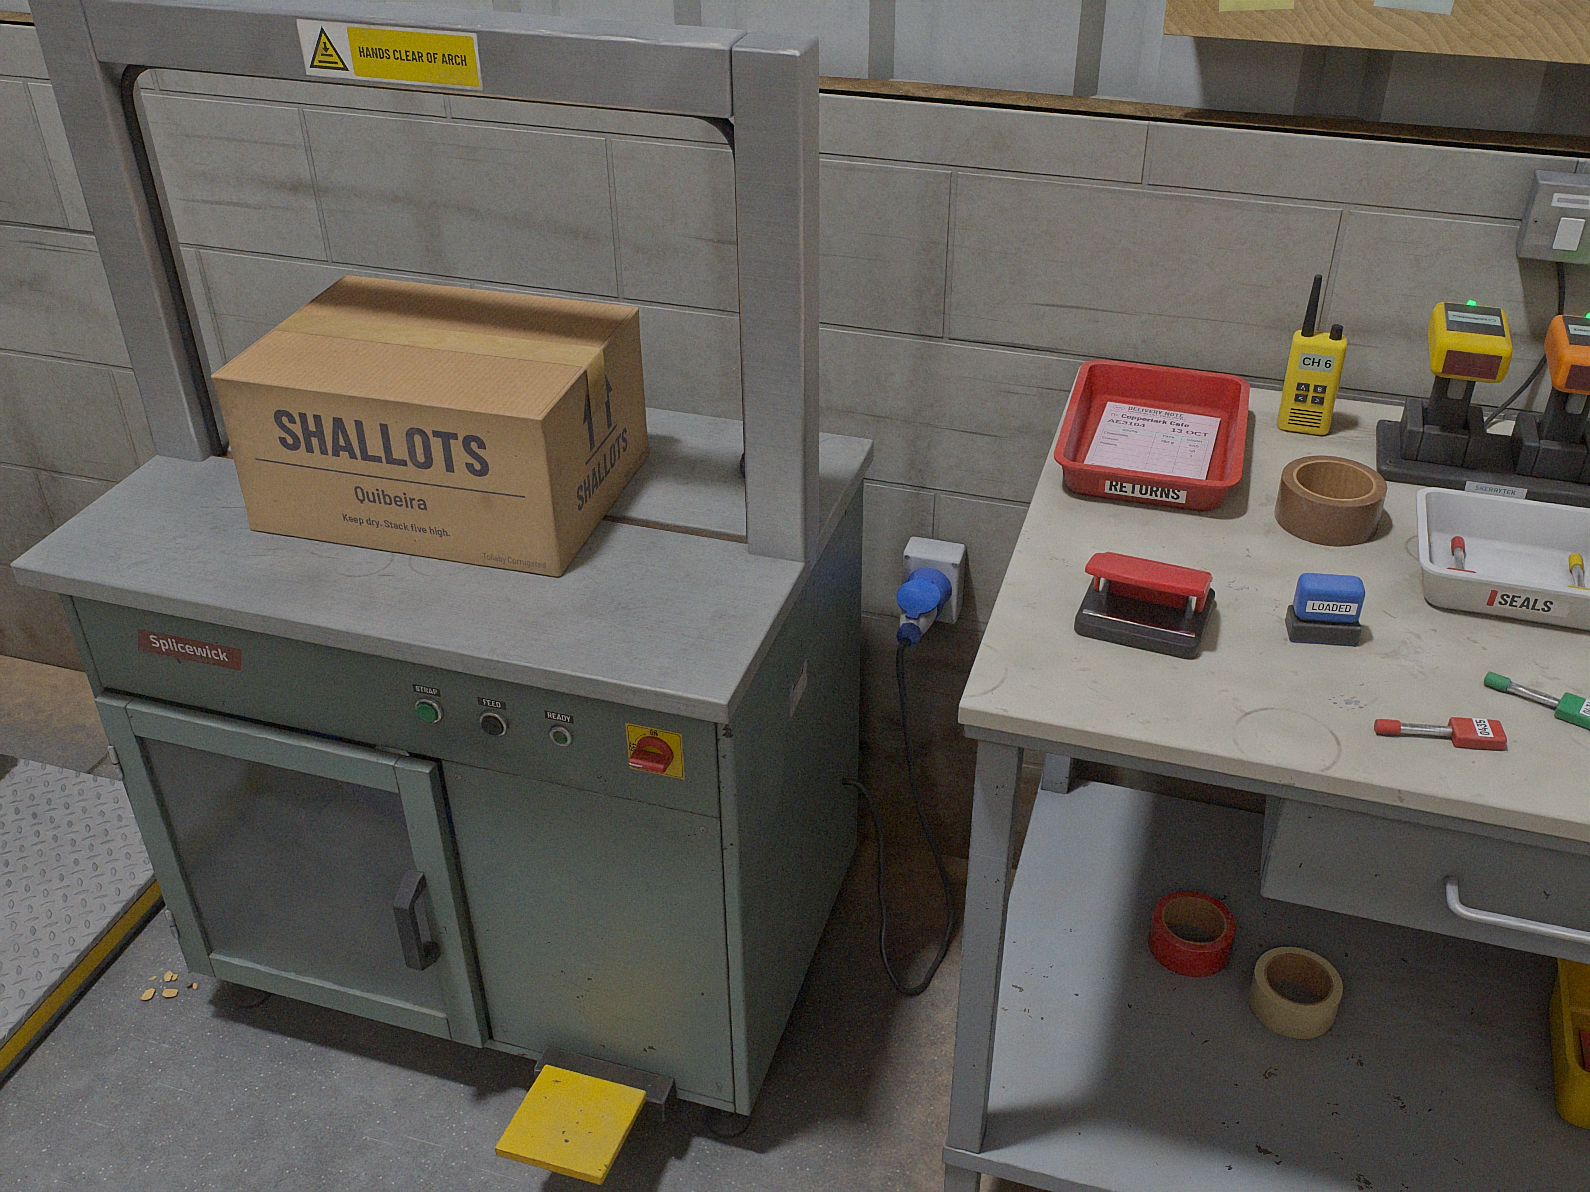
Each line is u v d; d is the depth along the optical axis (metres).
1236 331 1.801
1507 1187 1.644
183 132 2.097
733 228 1.925
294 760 1.758
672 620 1.590
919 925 2.296
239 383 1.625
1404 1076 1.764
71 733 2.685
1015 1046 1.803
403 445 1.612
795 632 1.728
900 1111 2.021
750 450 1.619
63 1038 2.129
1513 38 1.530
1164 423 1.721
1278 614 1.421
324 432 1.632
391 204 2.059
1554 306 1.676
